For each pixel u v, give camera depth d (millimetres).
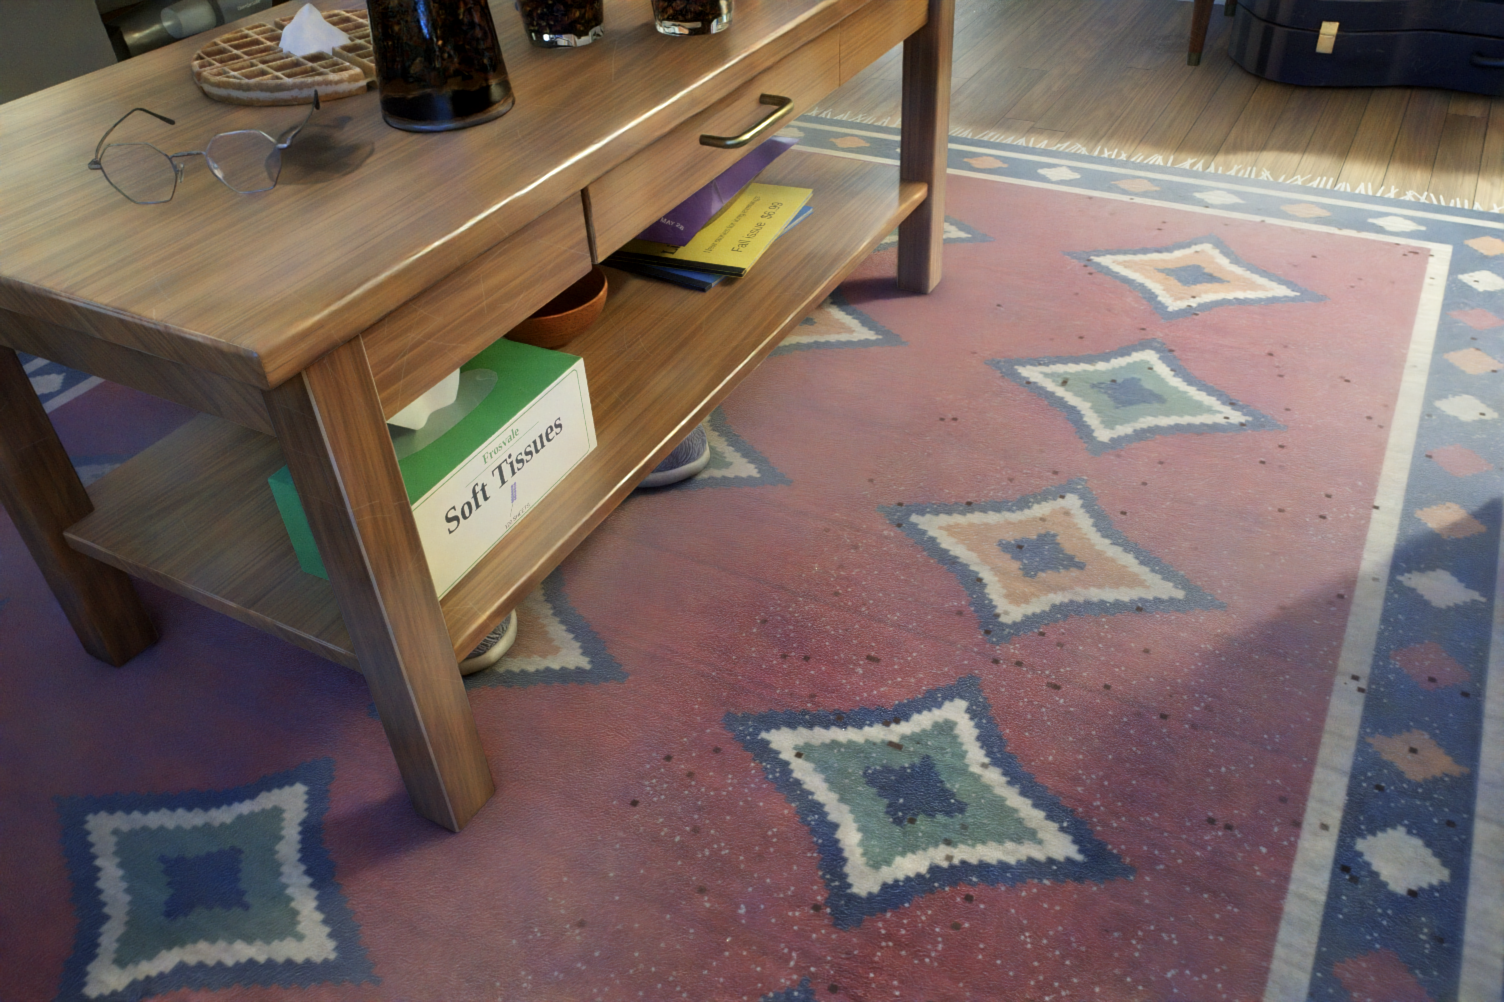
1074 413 1220
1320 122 1820
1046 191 1658
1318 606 979
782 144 1329
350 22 926
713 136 895
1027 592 1010
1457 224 1514
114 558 889
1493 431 1159
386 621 712
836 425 1225
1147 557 1038
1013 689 923
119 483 958
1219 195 1618
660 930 773
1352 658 931
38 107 840
